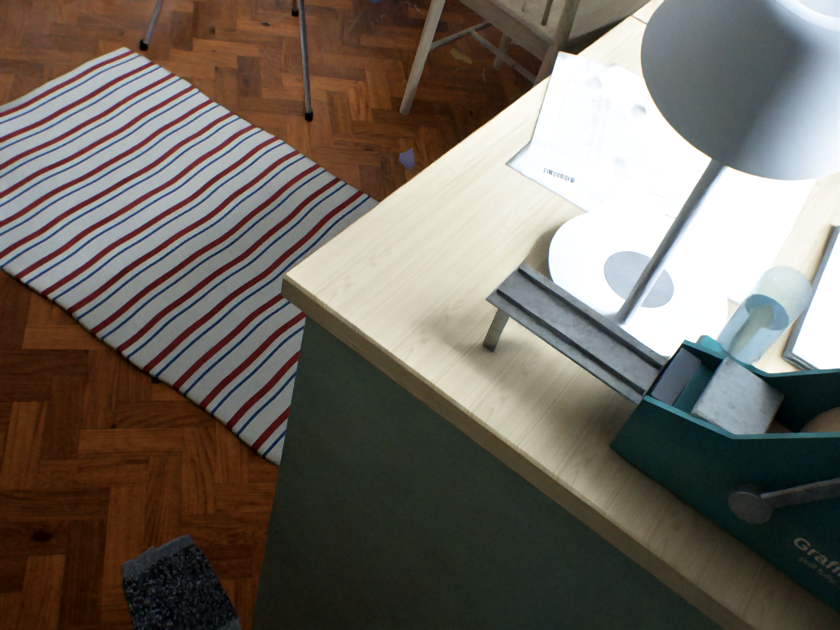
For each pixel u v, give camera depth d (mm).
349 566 1066
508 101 2602
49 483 1515
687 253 882
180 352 1739
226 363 1753
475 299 793
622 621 783
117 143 2081
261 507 1581
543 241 867
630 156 995
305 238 2029
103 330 1728
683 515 696
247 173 2122
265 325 1839
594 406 746
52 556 1437
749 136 605
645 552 675
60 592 1404
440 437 790
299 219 2064
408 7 2806
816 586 667
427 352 740
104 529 1487
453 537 877
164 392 1685
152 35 2391
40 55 2227
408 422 807
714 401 657
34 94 2112
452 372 733
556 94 1039
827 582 657
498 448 712
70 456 1556
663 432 671
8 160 1962
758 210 989
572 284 814
